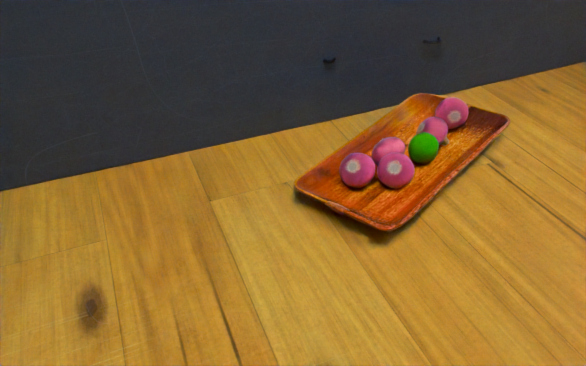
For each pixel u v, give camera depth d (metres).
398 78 1.169
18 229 0.892
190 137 1.056
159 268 0.810
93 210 0.927
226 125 1.071
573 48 1.318
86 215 0.917
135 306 0.752
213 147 1.085
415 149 0.974
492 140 1.004
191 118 1.033
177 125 1.030
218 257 0.826
